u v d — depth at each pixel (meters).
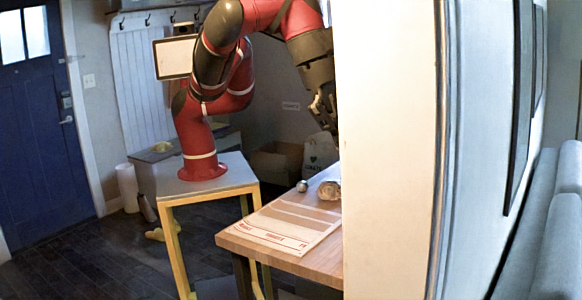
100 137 3.415
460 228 0.633
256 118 4.422
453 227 0.524
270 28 0.767
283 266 1.129
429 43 0.425
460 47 0.451
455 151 0.491
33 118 2.884
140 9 3.319
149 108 3.790
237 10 0.716
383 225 0.531
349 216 0.560
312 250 1.156
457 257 0.655
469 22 0.538
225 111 1.530
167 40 1.514
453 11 0.432
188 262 2.756
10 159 2.755
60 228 3.169
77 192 3.287
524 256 1.215
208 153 1.644
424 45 0.429
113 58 3.393
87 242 3.053
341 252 1.133
